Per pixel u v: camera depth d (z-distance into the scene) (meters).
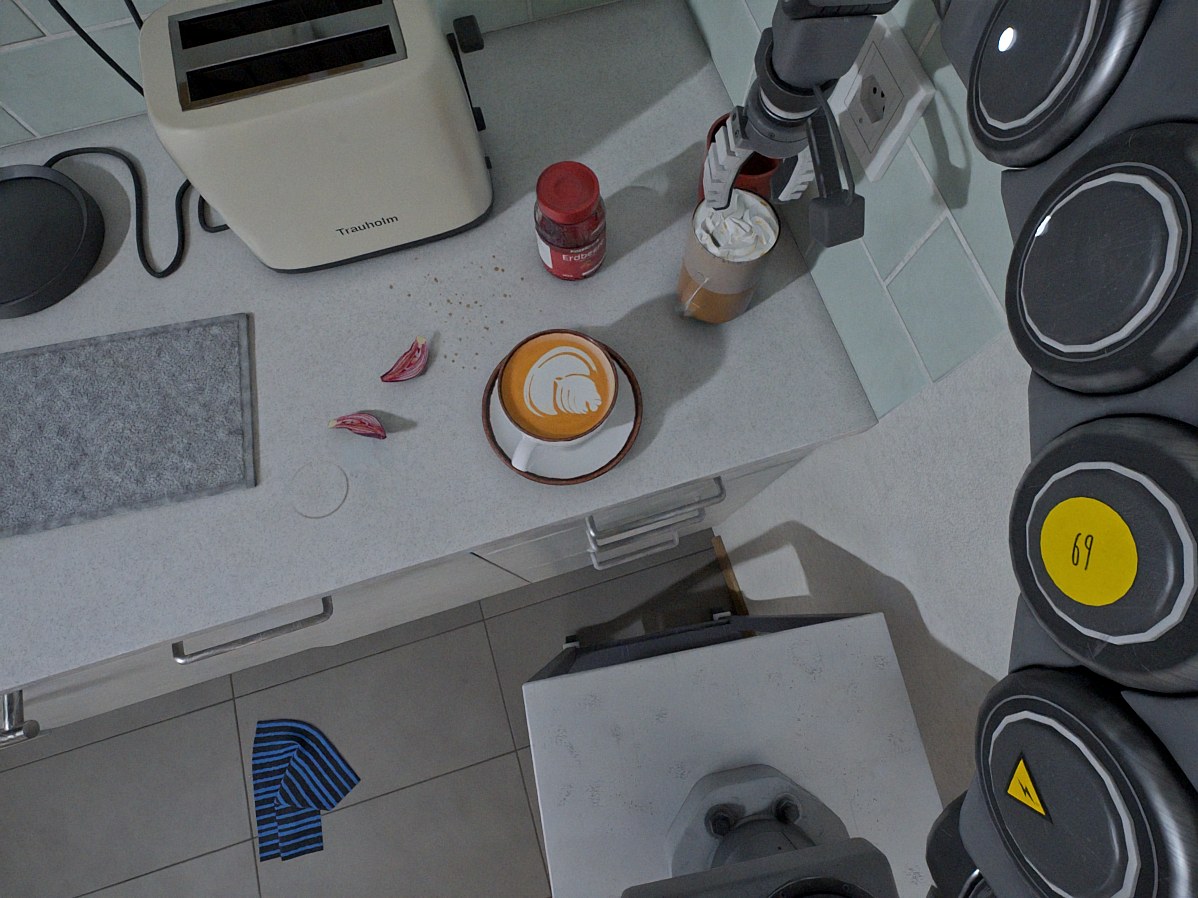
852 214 0.331
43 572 0.560
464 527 0.571
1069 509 0.117
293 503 0.577
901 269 0.497
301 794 1.305
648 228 0.659
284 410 0.603
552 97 0.708
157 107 0.470
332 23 0.491
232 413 0.598
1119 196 0.108
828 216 0.330
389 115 0.493
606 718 0.574
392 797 1.315
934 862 0.171
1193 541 0.098
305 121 0.478
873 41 0.438
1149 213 0.103
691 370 0.614
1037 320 0.127
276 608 0.561
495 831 1.297
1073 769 0.117
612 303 0.635
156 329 0.622
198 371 0.609
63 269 0.631
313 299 0.637
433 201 0.594
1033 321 0.129
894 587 0.671
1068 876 0.118
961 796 0.169
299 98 0.472
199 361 0.612
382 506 0.576
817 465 0.775
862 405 0.603
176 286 0.641
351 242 0.611
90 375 0.609
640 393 0.586
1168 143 0.102
